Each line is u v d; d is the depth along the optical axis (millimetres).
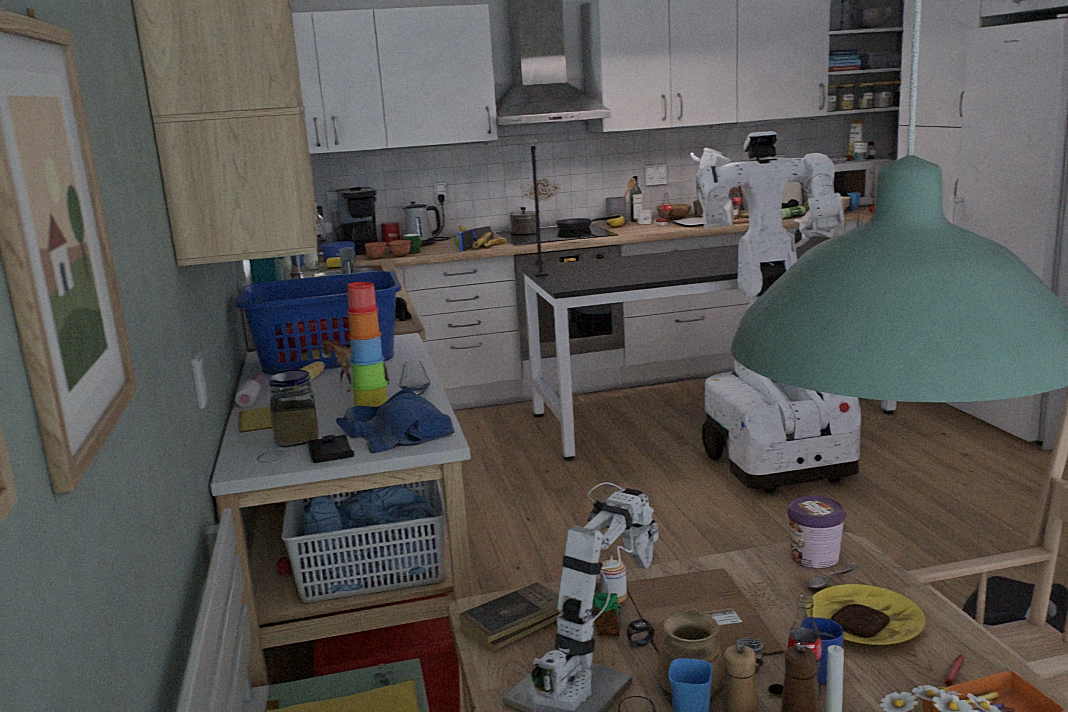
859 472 4104
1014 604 2950
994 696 1453
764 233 3992
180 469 1798
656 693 1529
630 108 5209
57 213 1148
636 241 5133
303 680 2114
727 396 4044
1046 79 3843
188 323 2098
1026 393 839
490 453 4588
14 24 1039
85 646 1092
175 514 1699
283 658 2802
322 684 2095
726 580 1850
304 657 2800
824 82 5424
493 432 4869
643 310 5287
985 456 4185
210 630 1569
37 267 1046
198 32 1921
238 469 2161
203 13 1914
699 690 1388
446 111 4991
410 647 2400
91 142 1414
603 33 5070
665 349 5379
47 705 948
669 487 4074
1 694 839
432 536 2309
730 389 4122
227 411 2568
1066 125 3847
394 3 5127
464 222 5511
